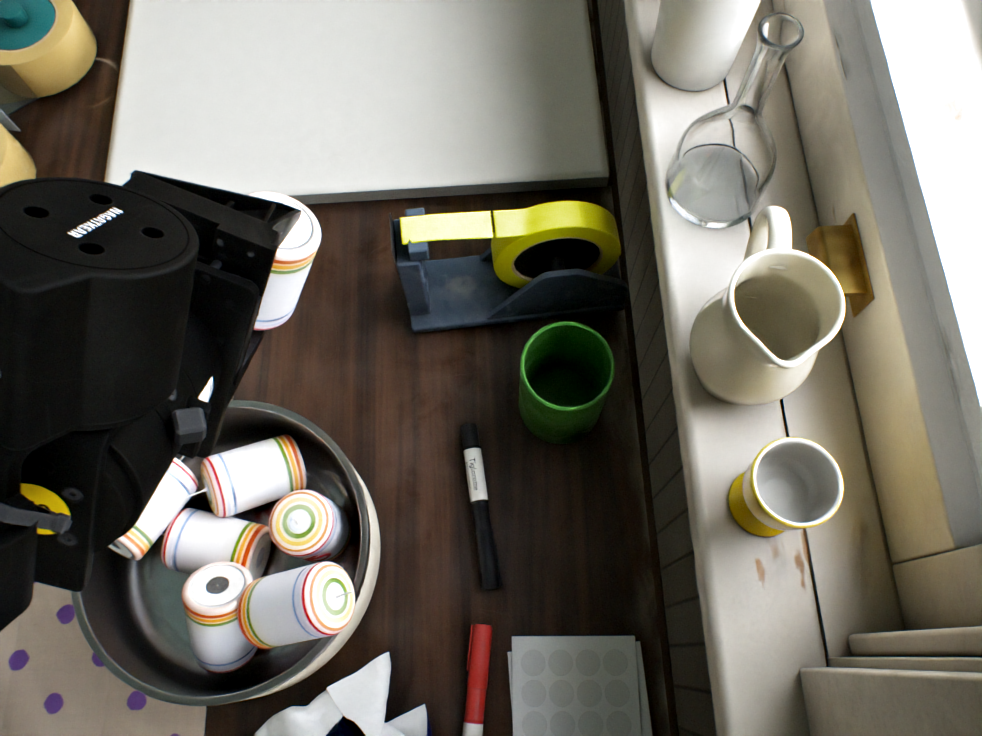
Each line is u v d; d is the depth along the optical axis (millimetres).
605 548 643
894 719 331
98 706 606
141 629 608
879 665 382
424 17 821
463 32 813
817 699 413
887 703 337
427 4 828
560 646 615
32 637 625
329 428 683
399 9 826
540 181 750
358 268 738
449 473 667
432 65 799
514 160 756
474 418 684
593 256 660
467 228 608
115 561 617
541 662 611
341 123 775
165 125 778
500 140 765
